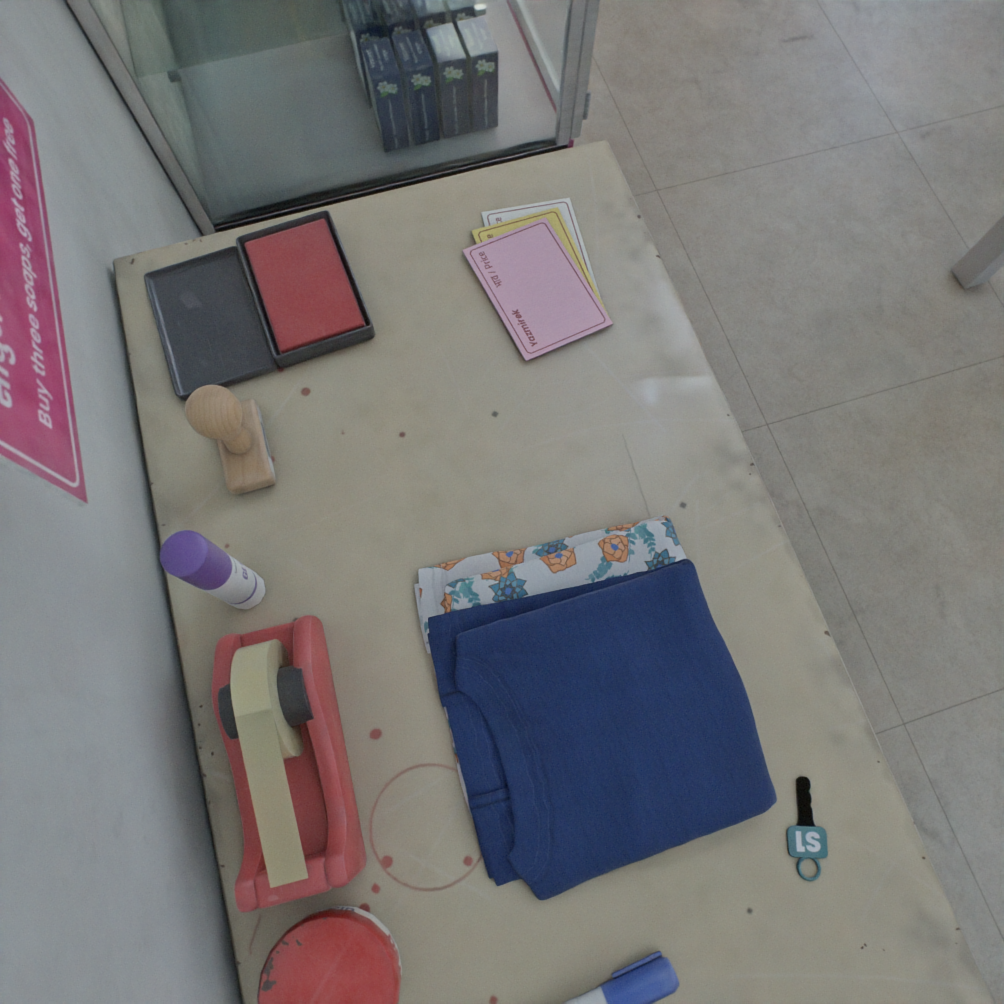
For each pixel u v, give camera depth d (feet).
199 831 1.316
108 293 1.669
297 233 1.673
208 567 1.178
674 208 4.978
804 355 4.633
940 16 5.580
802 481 4.364
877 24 5.547
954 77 5.389
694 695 1.336
